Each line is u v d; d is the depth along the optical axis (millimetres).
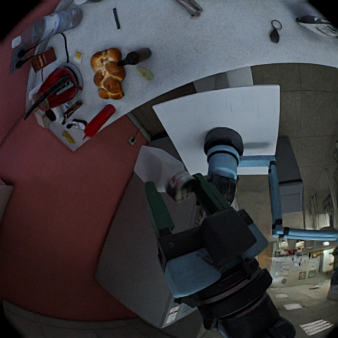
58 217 834
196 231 109
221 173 405
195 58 302
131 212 1159
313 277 2943
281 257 4681
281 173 1059
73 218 953
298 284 3326
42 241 661
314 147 1092
